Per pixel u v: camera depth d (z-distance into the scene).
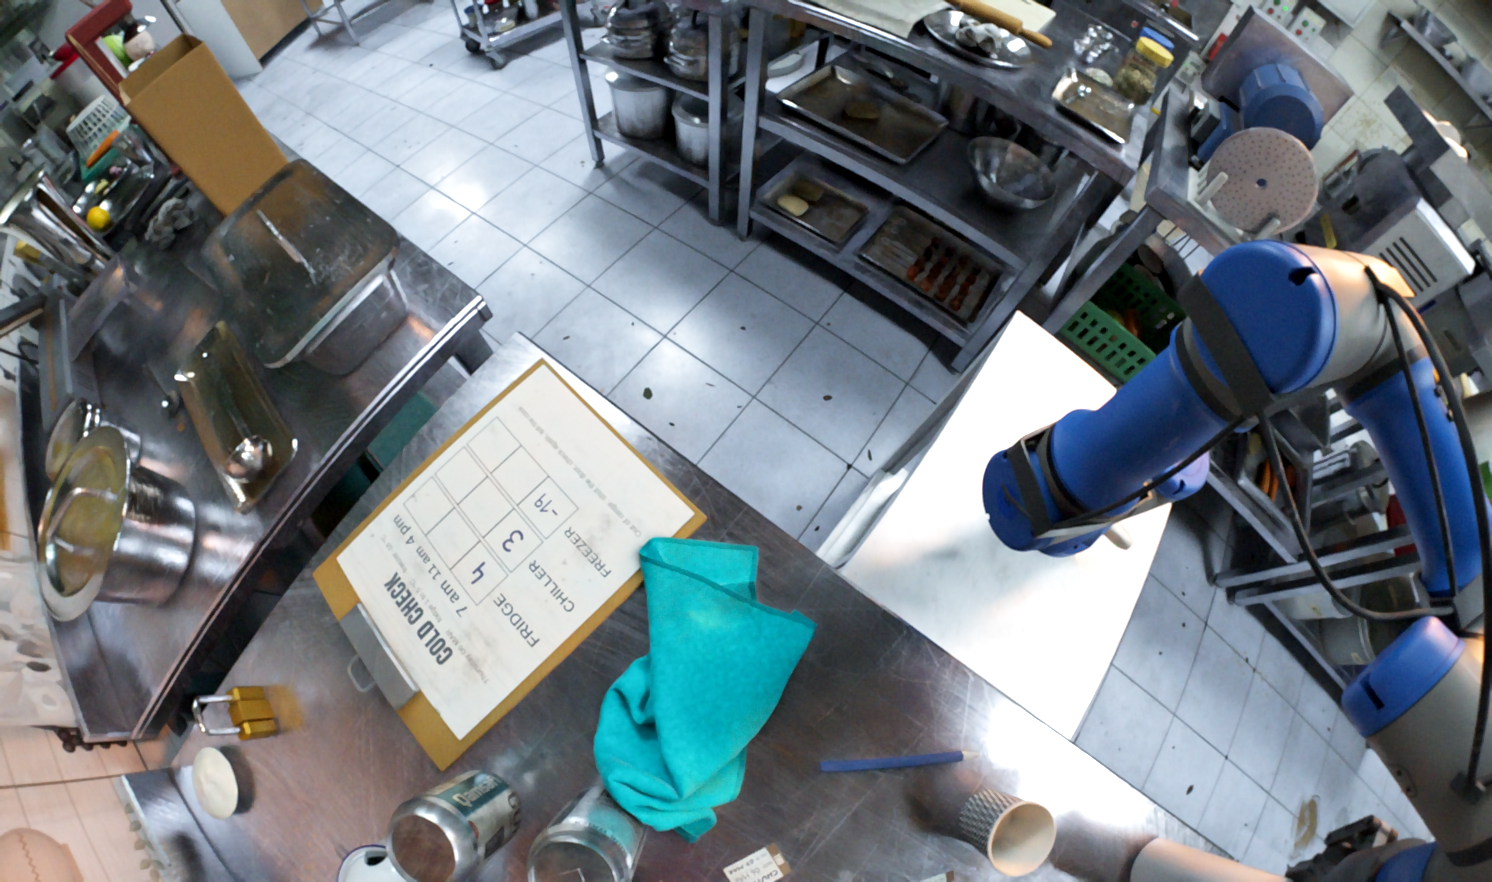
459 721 0.352
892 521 0.524
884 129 1.128
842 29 0.795
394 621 0.379
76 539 0.274
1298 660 1.085
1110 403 0.281
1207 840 0.298
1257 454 0.981
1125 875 0.296
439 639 0.376
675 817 0.310
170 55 0.398
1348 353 0.129
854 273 1.407
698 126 1.347
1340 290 0.120
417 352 0.457
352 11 2.751
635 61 1.265
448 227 1.665
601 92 1.980
